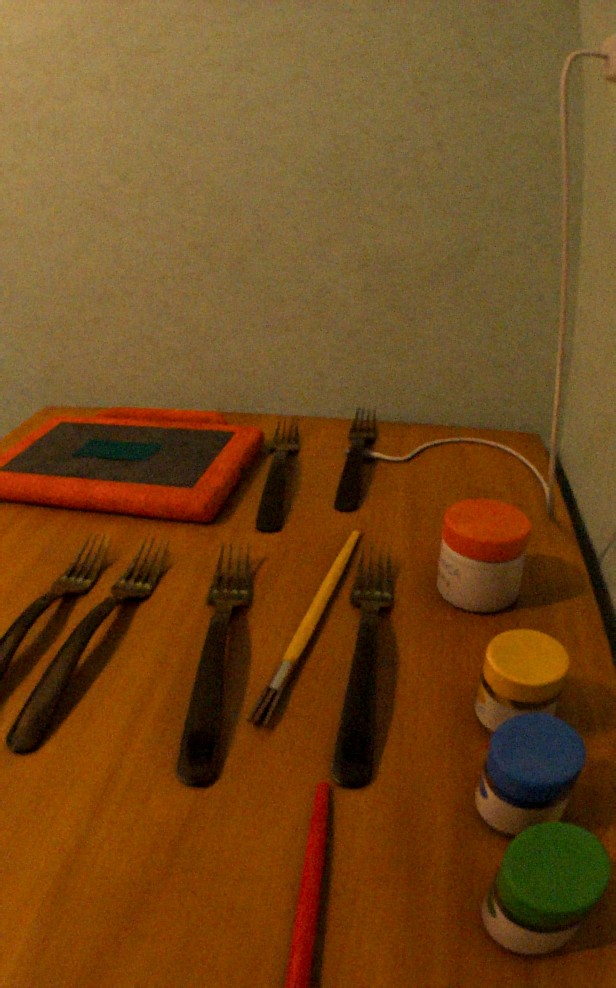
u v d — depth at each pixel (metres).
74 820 0.262
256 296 0.651
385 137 0.555
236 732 0.314
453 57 0.504
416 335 0.639
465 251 0.591
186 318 0.674
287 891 0.234
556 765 0.237
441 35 0.495
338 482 0.549
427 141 0.549
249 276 0.642
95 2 0.524
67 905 0.223
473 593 0.385
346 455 0.596
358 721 0.308
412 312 0.629
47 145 0.608
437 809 0.268
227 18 0.520
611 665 0.343
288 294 0.644
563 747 0.245
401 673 0.349
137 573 0.430
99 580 0.429
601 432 0.502
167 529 0.486
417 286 0.616
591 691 0.326
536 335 0.613
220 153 0.589
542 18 0.465
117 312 0.684
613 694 0.322
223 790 0.282
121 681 0.345
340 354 0.662
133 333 0.692
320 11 0.504
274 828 0.263
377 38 0.508
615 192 0.437
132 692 0.337
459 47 0.498
